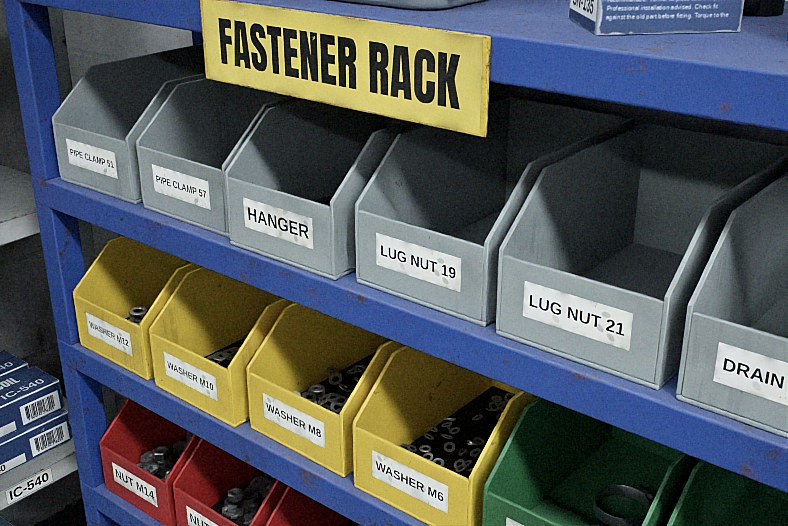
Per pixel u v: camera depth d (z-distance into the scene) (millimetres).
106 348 1179
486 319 782
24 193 1333
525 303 742
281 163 972
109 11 950
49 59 1097
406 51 723
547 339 740
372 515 930
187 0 870
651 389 694
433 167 906
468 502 850
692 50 614
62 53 1246
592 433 975
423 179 899
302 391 1091
